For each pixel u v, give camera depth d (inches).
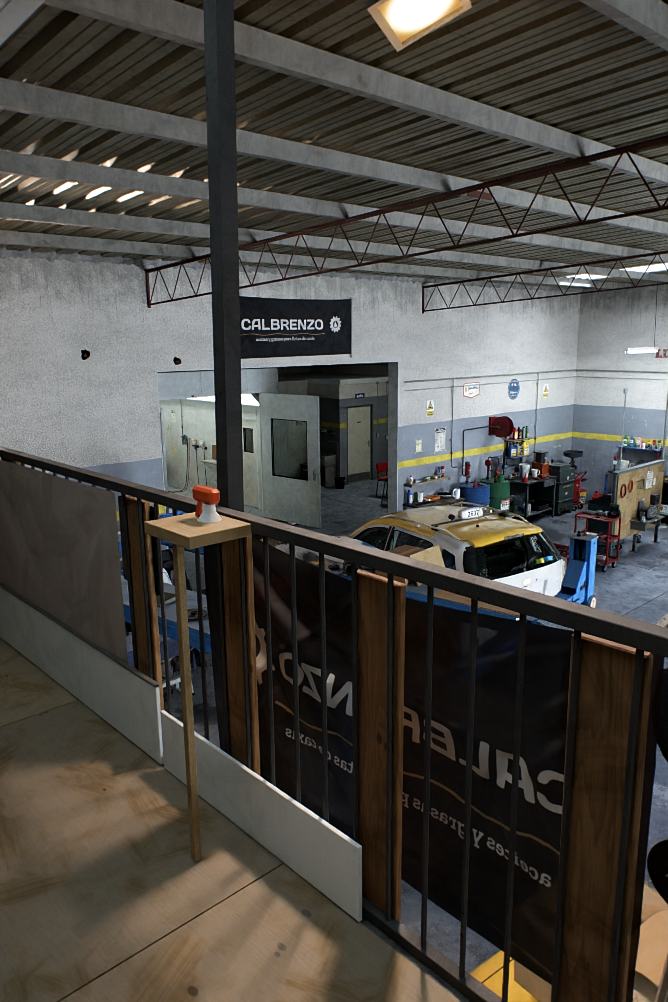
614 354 621.65
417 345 504.31
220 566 77.24
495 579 312.62
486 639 58.63
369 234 320.87
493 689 58.12
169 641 303.10
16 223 264.94
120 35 126.33
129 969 62.36
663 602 417.76
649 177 218.97
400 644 59.93
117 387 361.30
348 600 69.28
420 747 66.53
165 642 88.59
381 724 62.95
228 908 68.91
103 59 132.84
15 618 124.28
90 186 218.76
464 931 58.88
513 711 57.18
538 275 512.34
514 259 415.58
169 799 85.35
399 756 62.24
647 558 500.07
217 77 66.90
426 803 59.73
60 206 246.98
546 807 56.39
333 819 76.71
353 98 160.12
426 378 515.87
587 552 226.73
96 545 96.71
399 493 515.09
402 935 64.08
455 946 183.82
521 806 58.23
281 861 75.03
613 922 48.40
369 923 66.96
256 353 413.33
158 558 86.28
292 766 80.20
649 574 466.72
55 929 66.69
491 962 107.86
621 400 623.45
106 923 67.31
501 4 120.31
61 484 102.05
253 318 408.64
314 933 65.91
